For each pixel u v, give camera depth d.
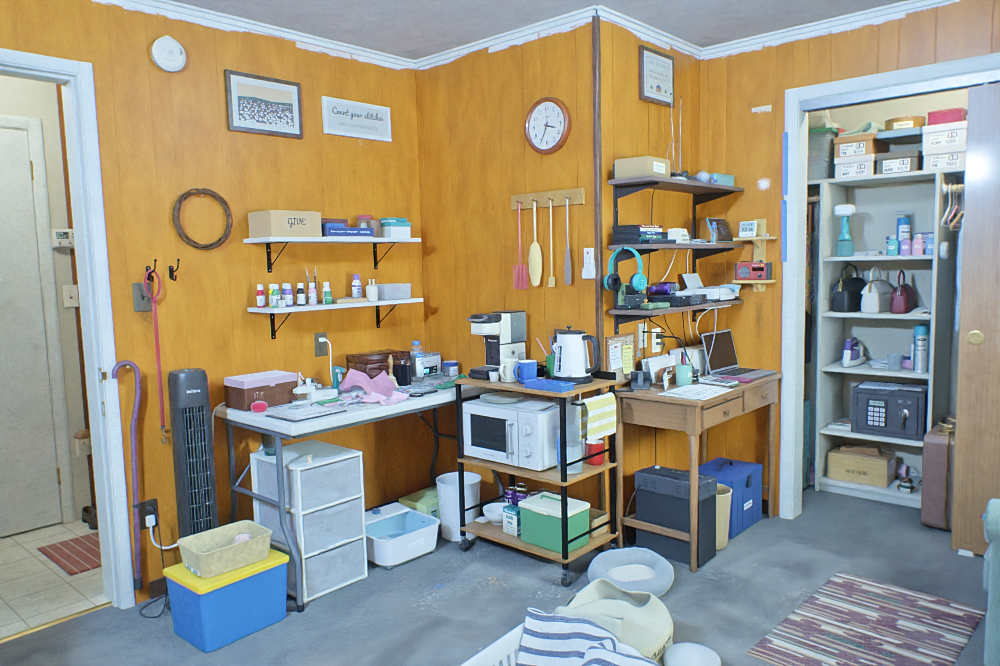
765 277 3.525
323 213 3.472
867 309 3.878
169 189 2.930
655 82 3.418
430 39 3.461
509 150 3.466
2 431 3.642
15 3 2.511
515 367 3.078
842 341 4.263
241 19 3.089
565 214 3.280
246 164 3.170
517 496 3.407
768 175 3.580
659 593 2.834
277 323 3.319
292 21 3.157
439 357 3.824
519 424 3.072
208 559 2.535
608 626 2.165
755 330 3.696
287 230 3.108
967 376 3.108
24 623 2.775
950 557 3.153
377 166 3.695
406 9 3.044
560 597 2.874
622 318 3.272
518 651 2.104
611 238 3.243
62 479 3.846
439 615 2.753
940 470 3.396
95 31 2.702
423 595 2.922
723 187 3.483
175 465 2.843
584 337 3.062
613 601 2.419
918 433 3.739
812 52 3.390
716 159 3.751
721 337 3.669
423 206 3.903
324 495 3.025
